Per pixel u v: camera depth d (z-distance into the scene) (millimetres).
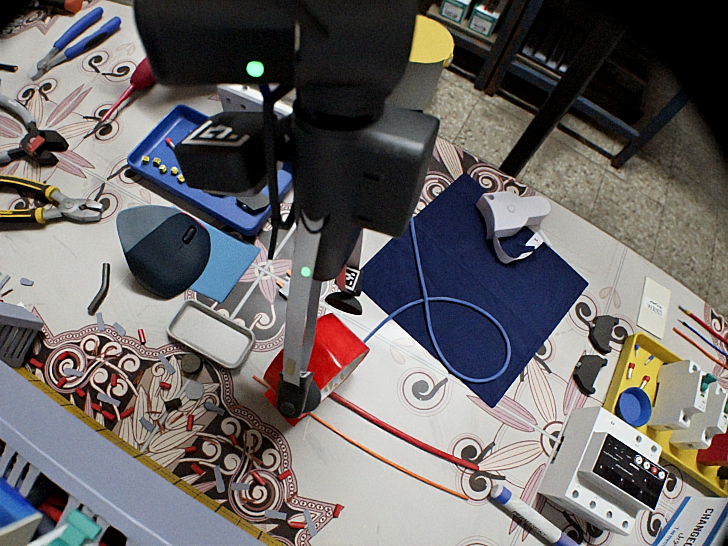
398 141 165
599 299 477
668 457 415
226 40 118
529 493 416
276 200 211
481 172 514
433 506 409
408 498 410
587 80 549
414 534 401
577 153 1471
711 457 403
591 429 387
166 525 205
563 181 1431
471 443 426
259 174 214
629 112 1560
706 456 412
